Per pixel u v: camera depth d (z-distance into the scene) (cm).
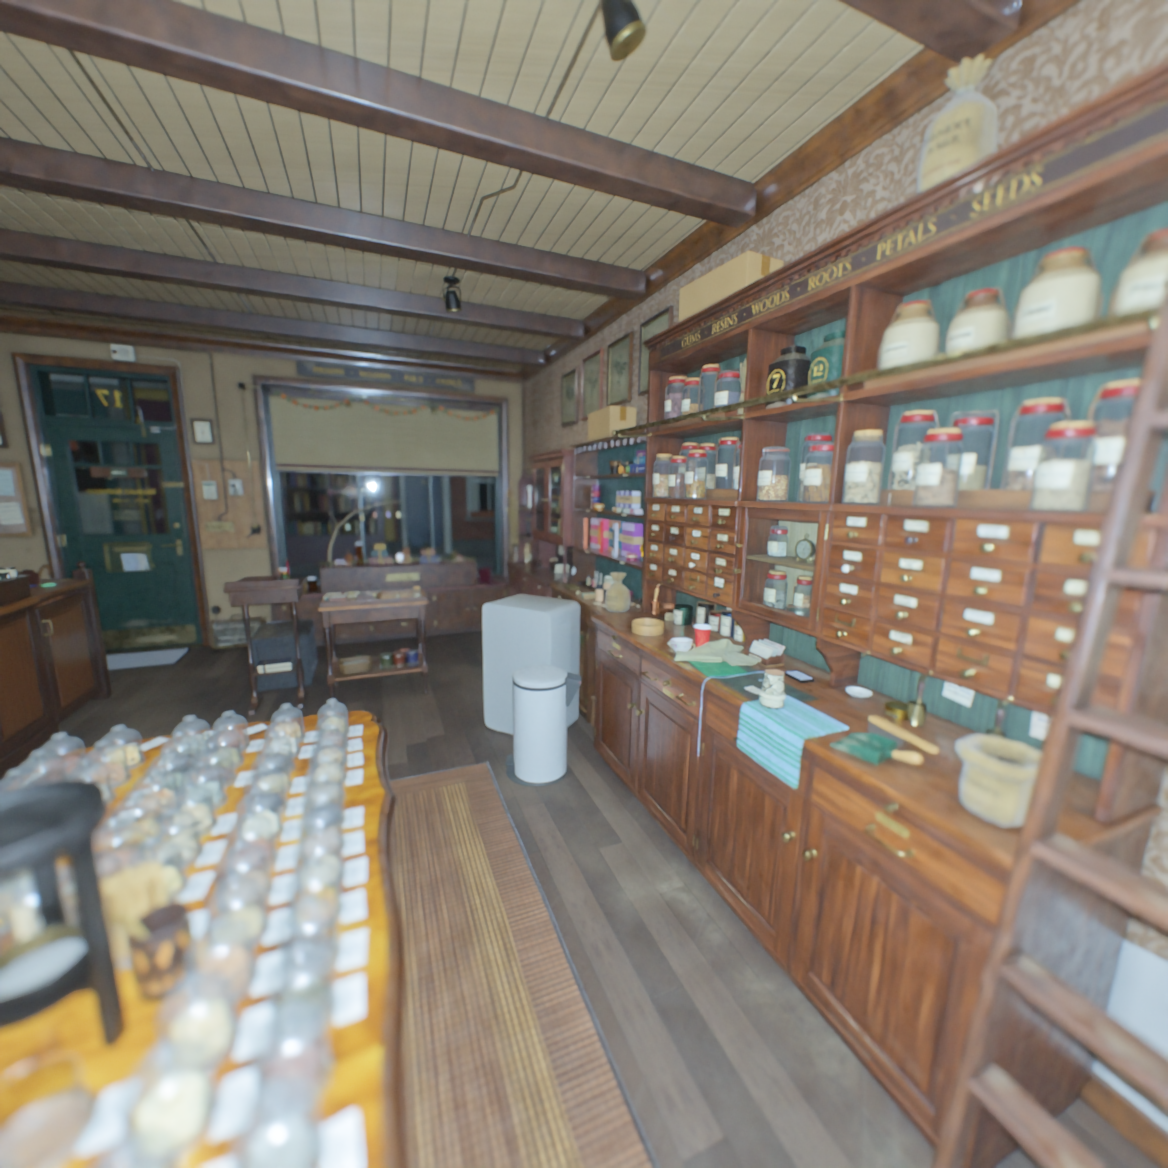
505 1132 127.7
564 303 366.5
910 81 160.2
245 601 344.9
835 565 173.3
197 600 506.2
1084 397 127.4
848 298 170.8
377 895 105.0
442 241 265.4
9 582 287.9
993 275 144.2
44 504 445.4
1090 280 114.9
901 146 169.0
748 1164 122.8
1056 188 112.1
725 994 164.4
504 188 228.0
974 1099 98.0
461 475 593.7
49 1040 76.6
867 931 135.1
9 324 416.8
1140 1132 126.4
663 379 279.5
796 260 174.8
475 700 390.0
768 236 225.8
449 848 228.2
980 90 147.0
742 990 165.8
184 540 493.7
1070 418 130.1
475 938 182.7
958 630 137.5
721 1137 127.9
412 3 141.8
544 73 164.8
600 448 351.4
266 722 180.8
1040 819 89.1
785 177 209.0
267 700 383.3
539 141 184.4
